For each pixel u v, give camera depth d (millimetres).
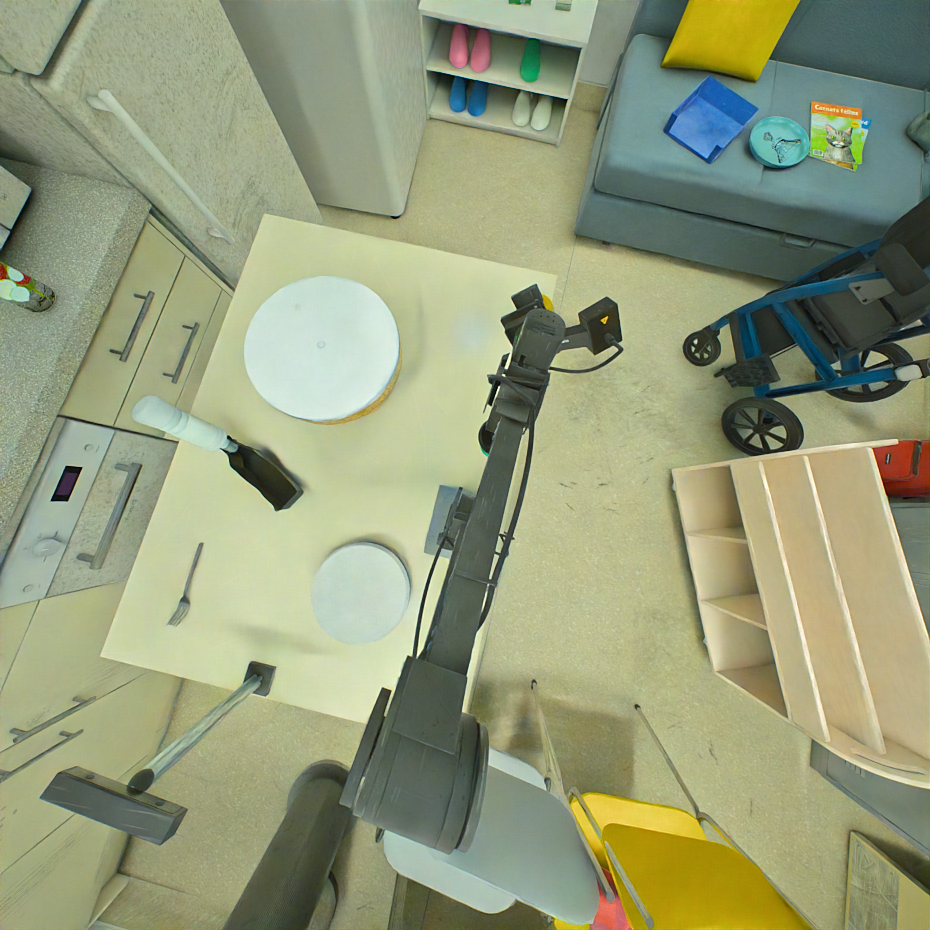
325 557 740
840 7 1241
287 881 963
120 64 648
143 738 1188
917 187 1288
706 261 1647
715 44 1263
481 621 305
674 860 771
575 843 741
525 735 1385
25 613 750
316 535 747
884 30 1267
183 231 876
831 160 1299
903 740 887
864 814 1350
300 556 740
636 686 1416
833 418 1601
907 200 1279
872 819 1347
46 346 669
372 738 195
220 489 761
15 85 579
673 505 1533
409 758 190
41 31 542
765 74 1365
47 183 726
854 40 1306
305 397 583
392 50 1249
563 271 1711
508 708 1400
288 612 722
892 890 1190
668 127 1294
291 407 580
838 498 979
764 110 1338
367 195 1626
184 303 939
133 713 1117
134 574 732
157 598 725
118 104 616
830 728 977
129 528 931
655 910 674
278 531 748
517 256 1722
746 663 1332
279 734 1380
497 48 1634
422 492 763
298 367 592
